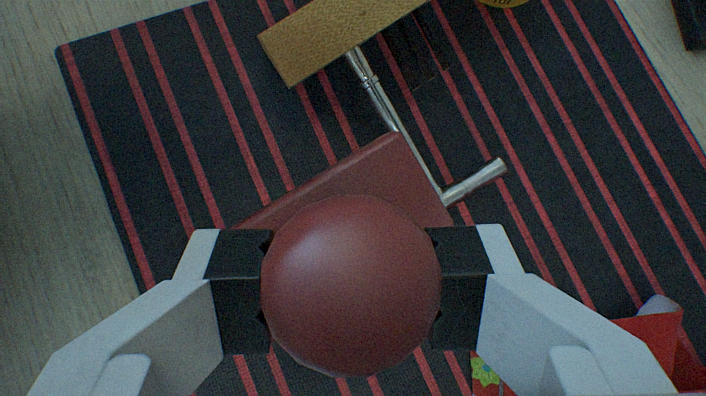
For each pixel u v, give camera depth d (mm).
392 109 280
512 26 350
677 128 346
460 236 95
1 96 300
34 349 271
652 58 359
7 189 288
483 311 89
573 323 74
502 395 289
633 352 69
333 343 76
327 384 282
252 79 319
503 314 85
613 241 322
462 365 293
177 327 81
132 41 316
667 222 329
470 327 92
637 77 352
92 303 279
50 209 288
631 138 341
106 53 312
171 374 82
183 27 322
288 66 260
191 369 86
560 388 65
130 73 311
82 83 306
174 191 297
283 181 306
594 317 75
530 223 318
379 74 330
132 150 300
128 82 310
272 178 306
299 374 282
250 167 306
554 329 75
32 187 290
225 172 303
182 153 303
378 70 331
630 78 351
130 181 296
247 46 324
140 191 295
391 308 76
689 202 334
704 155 344
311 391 280
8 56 306
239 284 86
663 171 337
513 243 314
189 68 316
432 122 327
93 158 296
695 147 345
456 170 321
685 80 358
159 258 288
